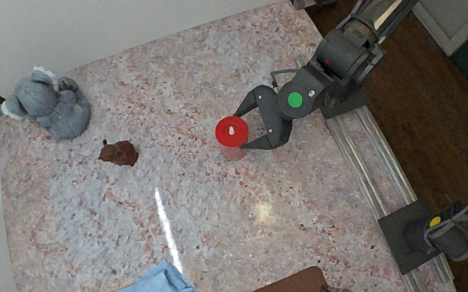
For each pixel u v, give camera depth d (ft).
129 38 2.469
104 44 2.408
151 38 2.583
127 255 1.953
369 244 1.953
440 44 5.764
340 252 1.940
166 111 2.351
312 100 1.218
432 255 1.798
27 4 1.714
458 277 4.155
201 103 2.372
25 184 2.141
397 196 2.069
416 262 1.787
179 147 2.236
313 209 2.051
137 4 2.158
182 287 1.832
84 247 1.970
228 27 2.655
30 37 1.979
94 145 2.254
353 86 2.049
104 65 2.531
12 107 1.751
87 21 2.101
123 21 2.261
